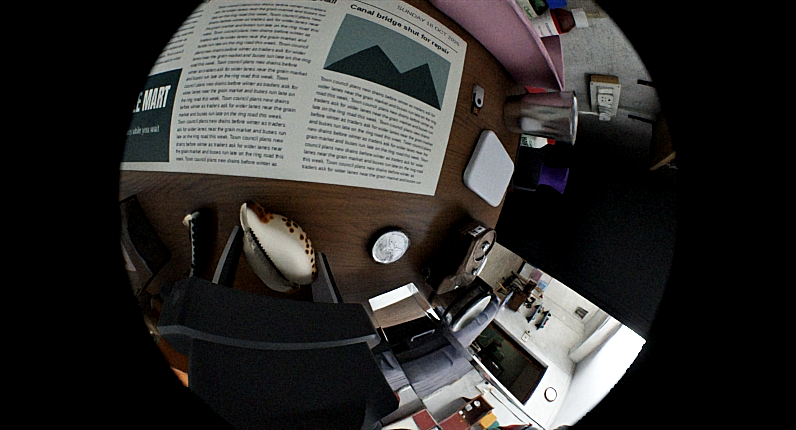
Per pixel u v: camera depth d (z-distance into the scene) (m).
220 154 0.068
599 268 0.261
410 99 0.120
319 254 0.123
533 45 0.083
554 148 0.441
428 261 0.200
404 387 1.016
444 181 0.171
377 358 0.651
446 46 0.111
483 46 0.130
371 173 0.128
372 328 0.072
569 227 0.394
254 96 0.067
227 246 0.059
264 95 0.071
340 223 0.134
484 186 0.190
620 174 0.209
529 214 0.554
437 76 0.121
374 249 0.154
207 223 0.074
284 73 0.071
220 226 0.082
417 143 0.137
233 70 0.050
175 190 0.050
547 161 0.475
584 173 0.339
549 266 0.449
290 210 0.110
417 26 0.093
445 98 0.133
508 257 2.642
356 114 0.106
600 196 0.286
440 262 0.198
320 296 0.097
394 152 0.131
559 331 1.711
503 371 3.031
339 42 0.078
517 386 2.026
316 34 0.068
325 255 0.127
